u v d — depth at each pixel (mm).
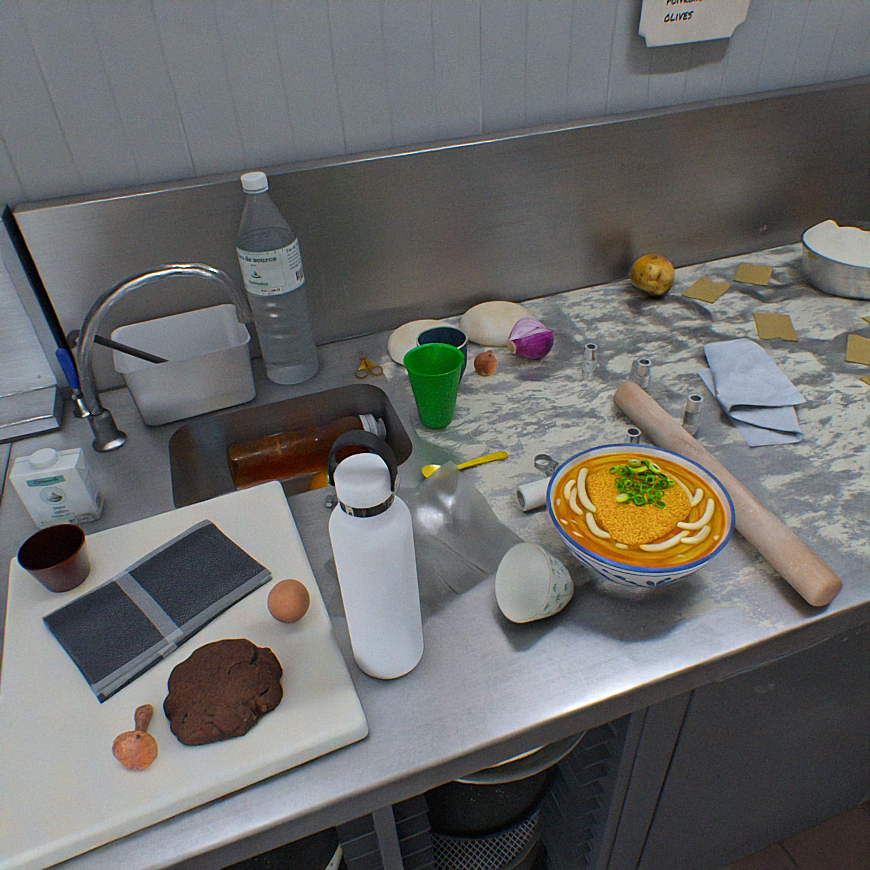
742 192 1355
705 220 1364
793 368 1114
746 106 1250
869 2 1265
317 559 844
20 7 876
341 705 661
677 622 752
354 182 1093
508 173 1170
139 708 647
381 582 621
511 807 944
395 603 645
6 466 1009
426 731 669
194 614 741
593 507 774
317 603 755
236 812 618
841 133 1354
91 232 1007
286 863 861
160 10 924
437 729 670
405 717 681
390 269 1198
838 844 1401
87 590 783
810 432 989
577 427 1021
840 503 879
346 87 1054
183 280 1091
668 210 1321
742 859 1388
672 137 1235
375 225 1144
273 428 1130
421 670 720
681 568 696
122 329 1087
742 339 1138
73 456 874
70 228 995
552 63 1137
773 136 1305
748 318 1241
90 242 1014
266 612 749
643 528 744
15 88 920
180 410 1061
